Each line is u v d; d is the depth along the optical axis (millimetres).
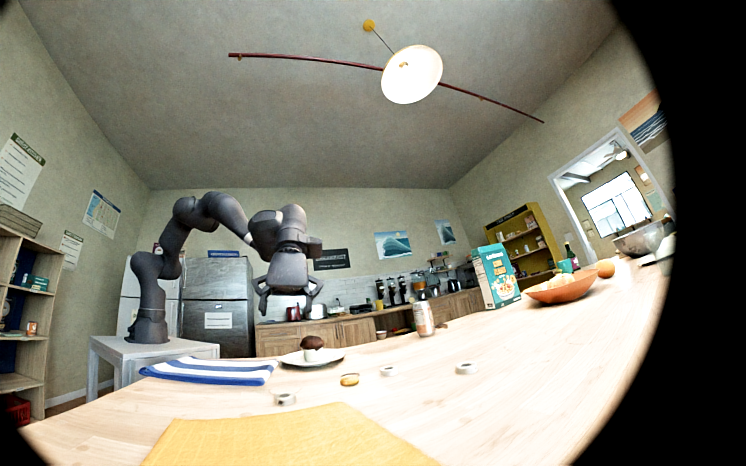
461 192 4070
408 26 1505
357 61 1834
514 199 2853
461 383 237
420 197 4211
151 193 3347
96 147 1992
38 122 1154
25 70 903
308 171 3441
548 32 1284
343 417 201
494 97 2057
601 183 4161
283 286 451
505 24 1341
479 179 3586
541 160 2340
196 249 3047
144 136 2305
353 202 3886
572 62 1500
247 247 3199
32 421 560
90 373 526
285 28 1507
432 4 1306
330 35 1592
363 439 152
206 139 2553
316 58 1570
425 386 265
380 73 1959
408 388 274
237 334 1967
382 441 144
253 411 252
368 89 2137
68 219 1592
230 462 124
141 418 187
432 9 1345
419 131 2768
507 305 699
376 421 198
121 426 156
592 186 4486
